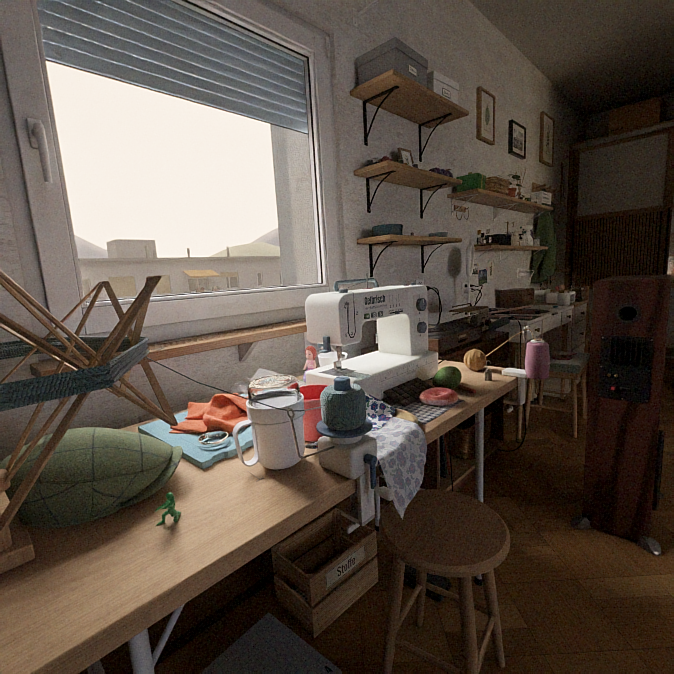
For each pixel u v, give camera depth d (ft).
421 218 7.282
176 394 4.182
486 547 2.830
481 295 8.550
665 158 12.025
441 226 7.833
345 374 3.258
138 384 3.896
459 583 2.806
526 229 10.576
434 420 2.875
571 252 14.069
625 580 4.297
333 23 5.384
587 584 4.274
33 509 1.796
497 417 7.179
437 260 7.820
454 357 5.458
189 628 4.025
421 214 7.258
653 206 12.399
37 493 1.765
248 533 1.720
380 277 6.547
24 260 3.248
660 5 8.458
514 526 5.290
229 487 2.113
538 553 4.773
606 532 5.067
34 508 1.793
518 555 4.760
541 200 10.159
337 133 5.637
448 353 5.400
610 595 4.117
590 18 8.767
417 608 3.820
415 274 7.293
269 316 5.074
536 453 7.277
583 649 3.564
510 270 10.577
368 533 4.404
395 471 2.391
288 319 5.303
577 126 14.066
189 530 1.766
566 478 6.381
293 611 4.053
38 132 3.043
